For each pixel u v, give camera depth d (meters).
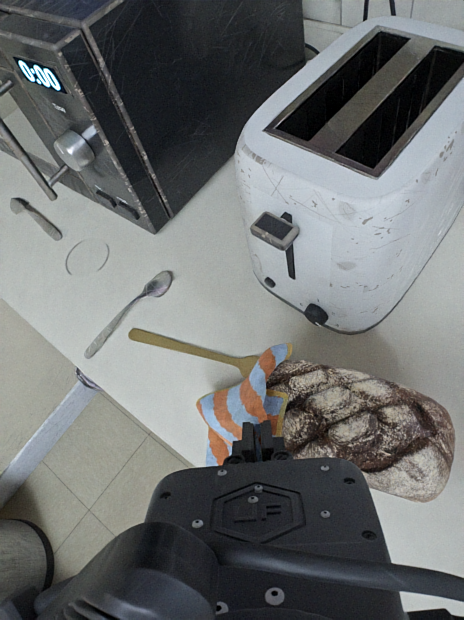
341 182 0.293
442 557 0.329
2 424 1.181
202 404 0.377
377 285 0.356
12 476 1.299
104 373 0.471
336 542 0.145
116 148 0.416
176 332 0.479
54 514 1.290
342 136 0.313
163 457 1.322
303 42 0.575
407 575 0.088
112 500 1.282
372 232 0.297
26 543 1.145
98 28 0.334
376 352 0.426
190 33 0.413
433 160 0.290
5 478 1.278
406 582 0.087
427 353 0.415
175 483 0.195
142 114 0.419
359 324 0.411
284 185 0.312
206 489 0.187
